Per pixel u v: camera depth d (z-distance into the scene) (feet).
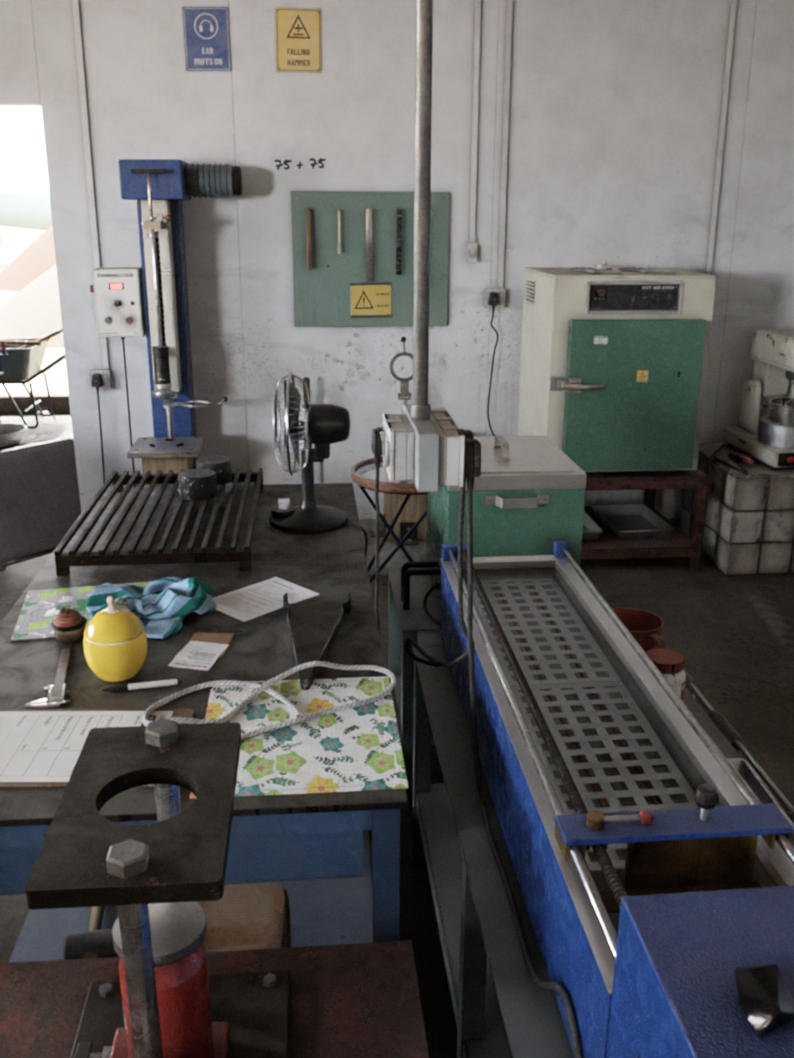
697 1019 2.701
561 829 4.007
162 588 6.830
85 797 3.246
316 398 15.783
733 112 14.968
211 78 14.178
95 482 15.889
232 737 3.623
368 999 4.129
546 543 8.512
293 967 4.304
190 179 13.772
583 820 4.064
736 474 14.257
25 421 24.405
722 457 15.167
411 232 15.051
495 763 5.424
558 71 14.566
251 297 15.199
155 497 8.562
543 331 14.092
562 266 15.474
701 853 4.031
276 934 5.659
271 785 4.620
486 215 15.127
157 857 2.946
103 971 4.272
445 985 6.886
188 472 8.568
